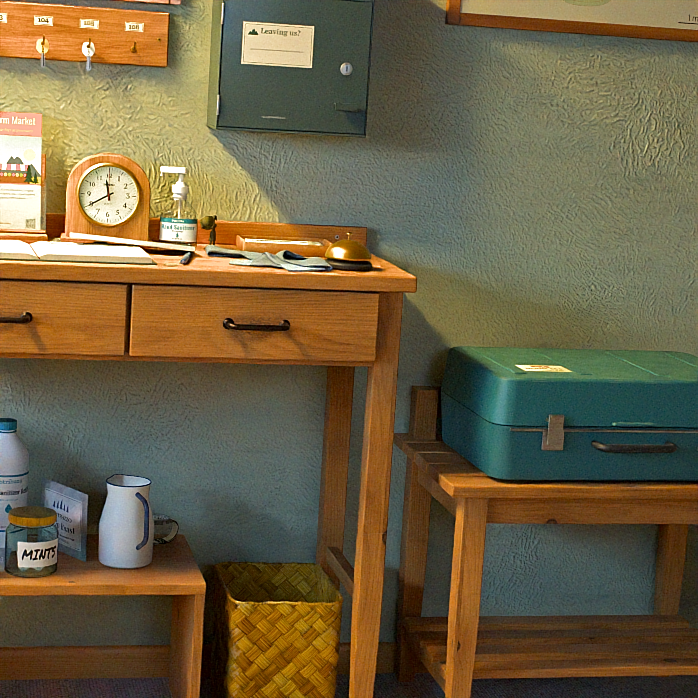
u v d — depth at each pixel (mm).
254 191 3279
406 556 3397
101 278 2828
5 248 2862
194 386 3317
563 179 3409
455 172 3360
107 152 3206
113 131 3201
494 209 3390
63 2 3142
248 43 3101
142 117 3209
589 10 3346
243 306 2892
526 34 3343
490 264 3406
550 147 3392
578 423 3037
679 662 3245
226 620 3112
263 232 3274
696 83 3437
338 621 3106
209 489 3358
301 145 3283
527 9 3318
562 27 3337
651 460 3089
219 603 3203
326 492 3346
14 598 3310
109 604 3354
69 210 3097
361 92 3162
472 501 3021
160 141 3224
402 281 2941
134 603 3364
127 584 2979
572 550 3551
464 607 3052
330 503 3352
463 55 3323
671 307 3507
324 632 3099
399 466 3436
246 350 2906
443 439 3305
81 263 2832
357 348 2948
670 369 3199
